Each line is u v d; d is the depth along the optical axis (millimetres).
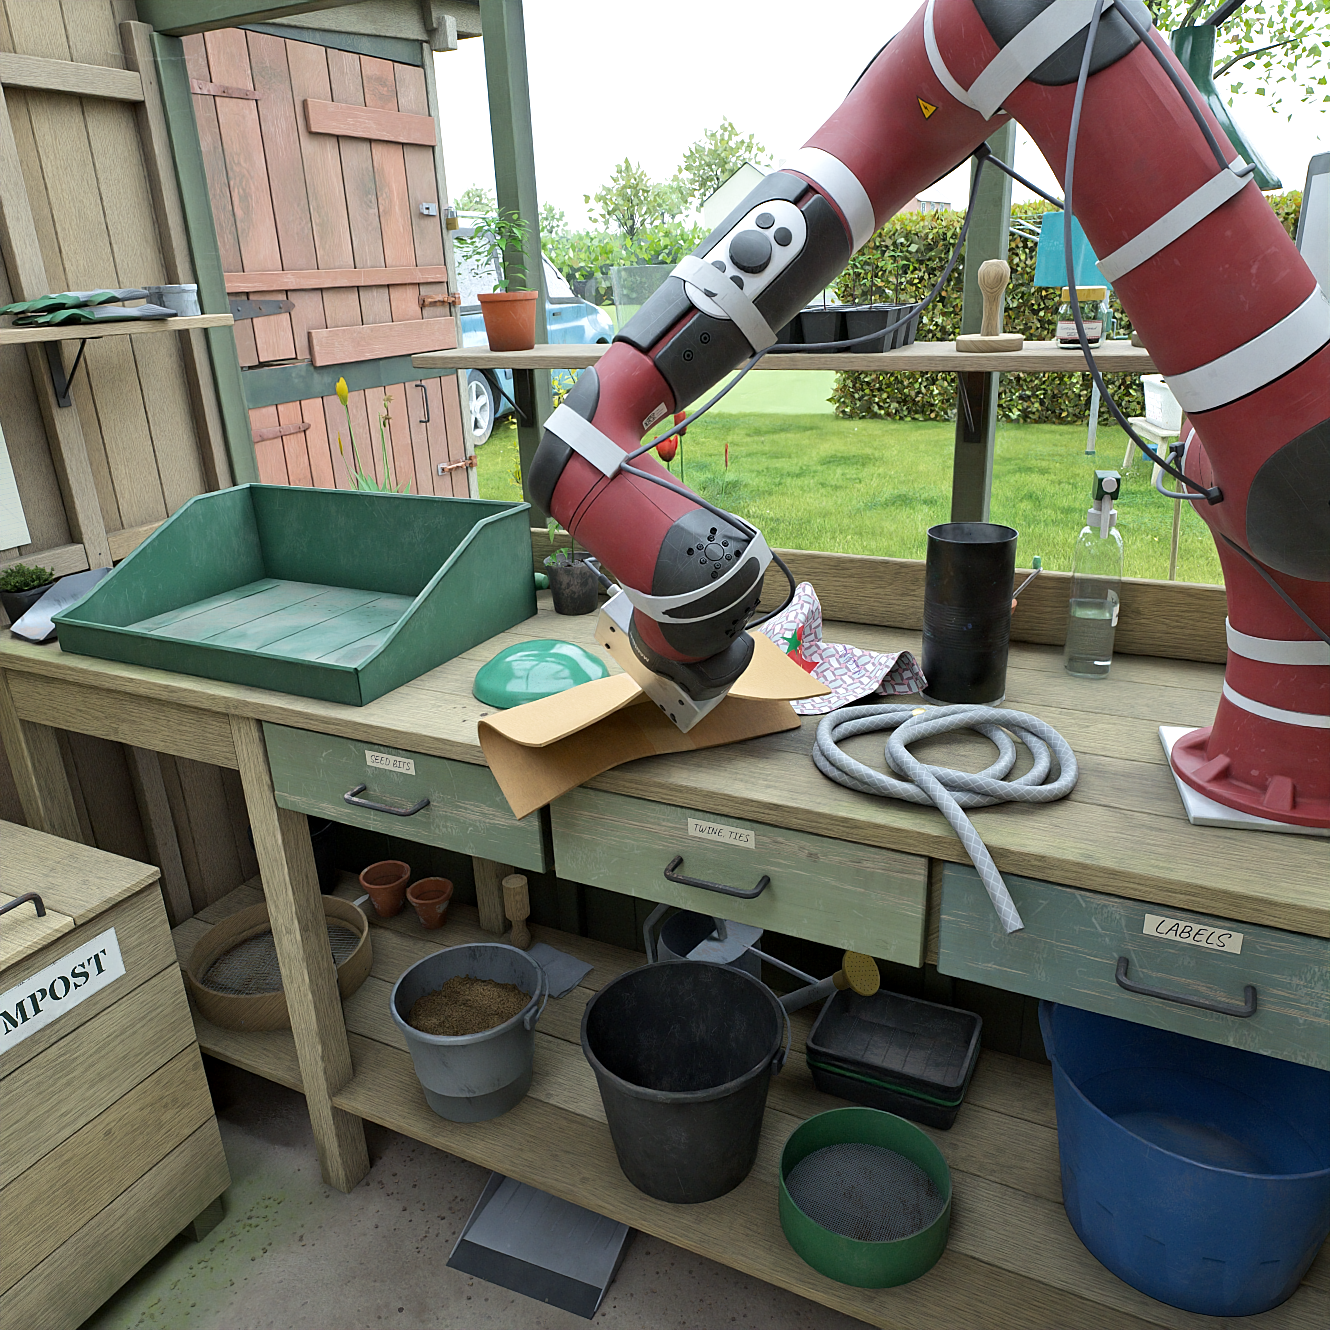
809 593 1335
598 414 765
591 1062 1373
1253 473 734
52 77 1674
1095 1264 1313
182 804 2110
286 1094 1919
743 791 1069
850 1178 1436
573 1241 1600
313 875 1539
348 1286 1549
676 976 1562
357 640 1547
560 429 767
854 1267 1287
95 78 1736
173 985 1510
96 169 1788
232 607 1731
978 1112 1553
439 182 4181
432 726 1255
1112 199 684
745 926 1709
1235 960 896
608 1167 1486
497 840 1250
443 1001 1636
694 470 7397
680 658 838
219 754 1473
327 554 1807
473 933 2025
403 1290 1539
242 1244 1624
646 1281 1536
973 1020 1609
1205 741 1059
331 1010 1610
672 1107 1328
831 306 1384
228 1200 1703
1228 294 682
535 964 1632
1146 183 672
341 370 3843
